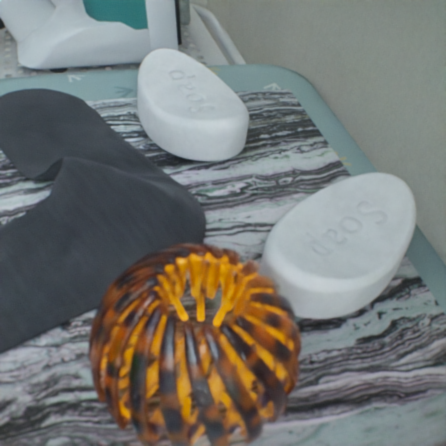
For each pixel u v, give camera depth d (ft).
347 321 0.838
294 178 1.070
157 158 1.065
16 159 1.005
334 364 0.780
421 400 0.750
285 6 1.665
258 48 1.902
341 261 0.802
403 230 0.860
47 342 0.750
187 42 1.603
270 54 1.815
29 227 0.880
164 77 1.110
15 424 0.659
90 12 1.379
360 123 1.363
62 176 0.868
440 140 1.090
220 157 1.014
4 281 0.805
